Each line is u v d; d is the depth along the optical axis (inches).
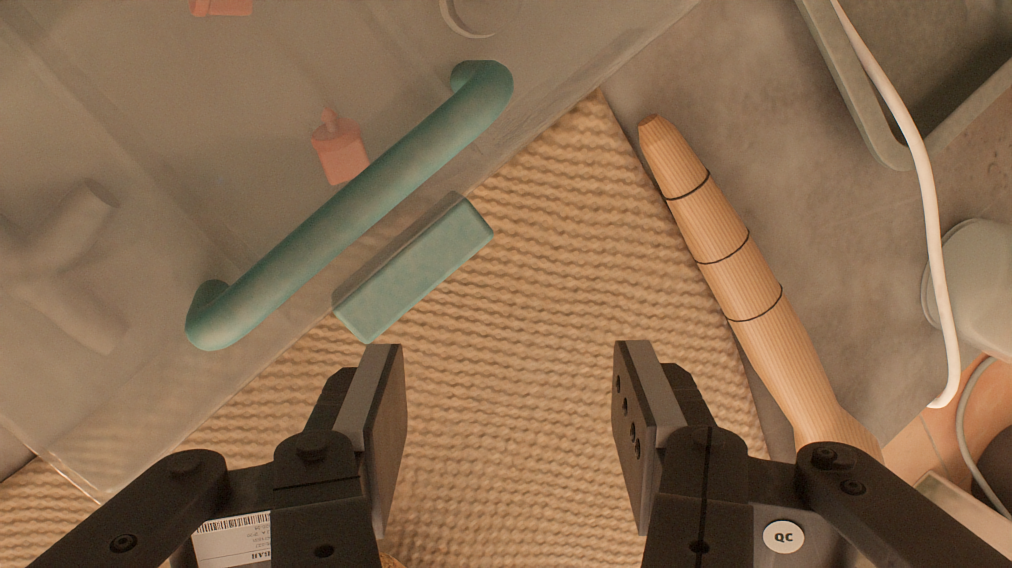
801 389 9.82
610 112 8.70
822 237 10.29
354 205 5.42
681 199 8.84
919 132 9.41
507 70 5.85
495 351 9.22
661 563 3.00
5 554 8.26
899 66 9.62
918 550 3.23
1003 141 10.79
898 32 9.46
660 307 9.77
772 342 9.50
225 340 5.53
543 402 9.68
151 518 3.62
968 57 9.74
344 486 3.91
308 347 8.59
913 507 3.54
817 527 3.88
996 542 55.27
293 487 3.89
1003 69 9.29
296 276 5.46
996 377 63.09
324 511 3.39
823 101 9.62
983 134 10.63
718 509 3.33
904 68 9.66
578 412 9.91
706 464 4.01
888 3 9.28
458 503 9.86
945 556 3.18
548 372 9.56
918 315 11.34
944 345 11.74
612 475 10.43
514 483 10.00
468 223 7.10
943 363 11.86
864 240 10.54
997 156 10.84
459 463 9.66
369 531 3.25
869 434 10.54
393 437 5.38
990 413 64.39
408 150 5.43
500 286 8.99
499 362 9.28
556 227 8.99
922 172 9.20
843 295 10.73
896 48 9.52
